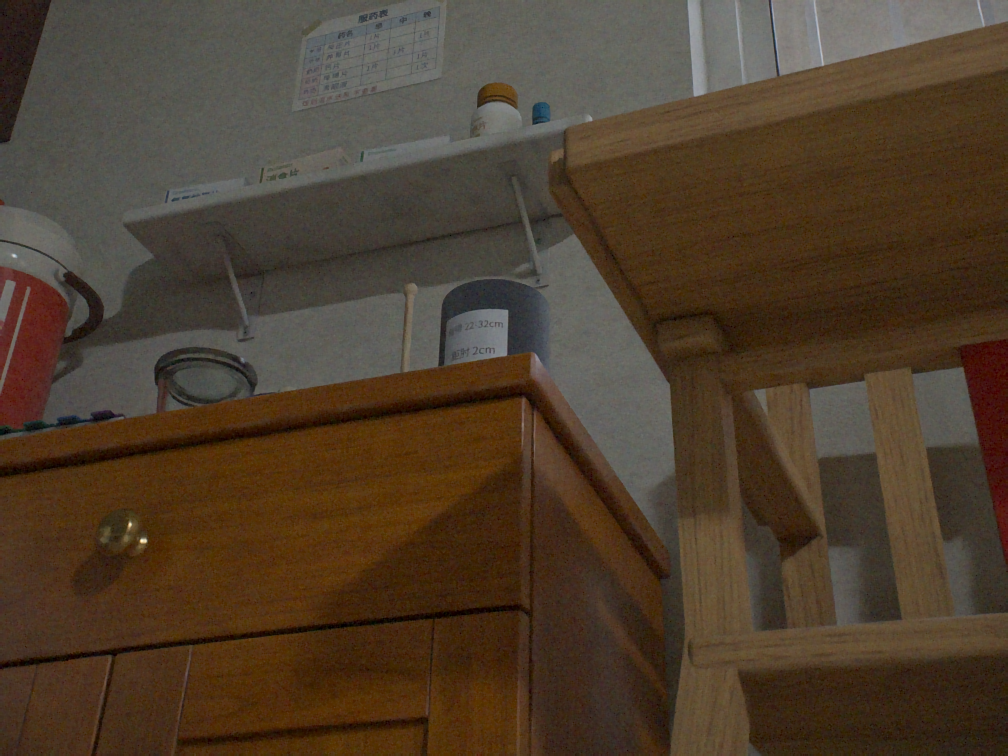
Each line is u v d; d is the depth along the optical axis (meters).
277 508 0.984
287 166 1.605
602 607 1.040
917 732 0.779
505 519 0.912
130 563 1.005
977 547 1.165
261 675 0.915
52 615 1.005
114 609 0.988
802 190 0.739
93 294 1.584
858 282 0.807
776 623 1.188
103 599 0.996
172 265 1.634
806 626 1.005
